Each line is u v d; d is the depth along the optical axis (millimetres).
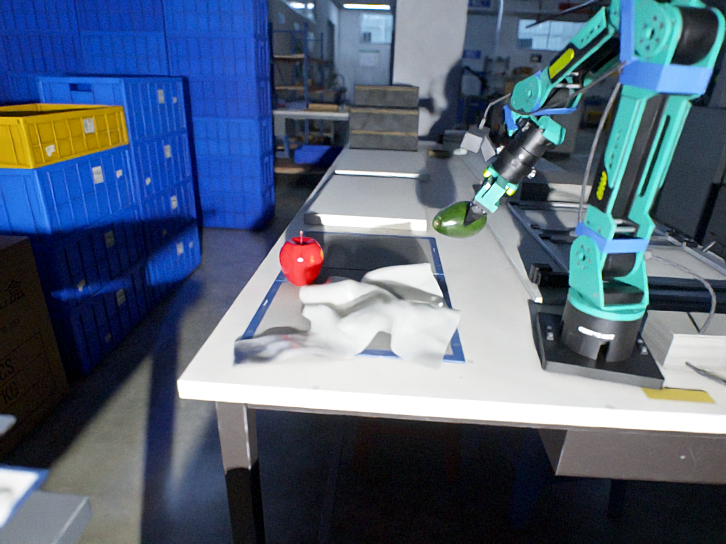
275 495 1329
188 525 1227
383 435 1570
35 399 1525
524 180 1399
